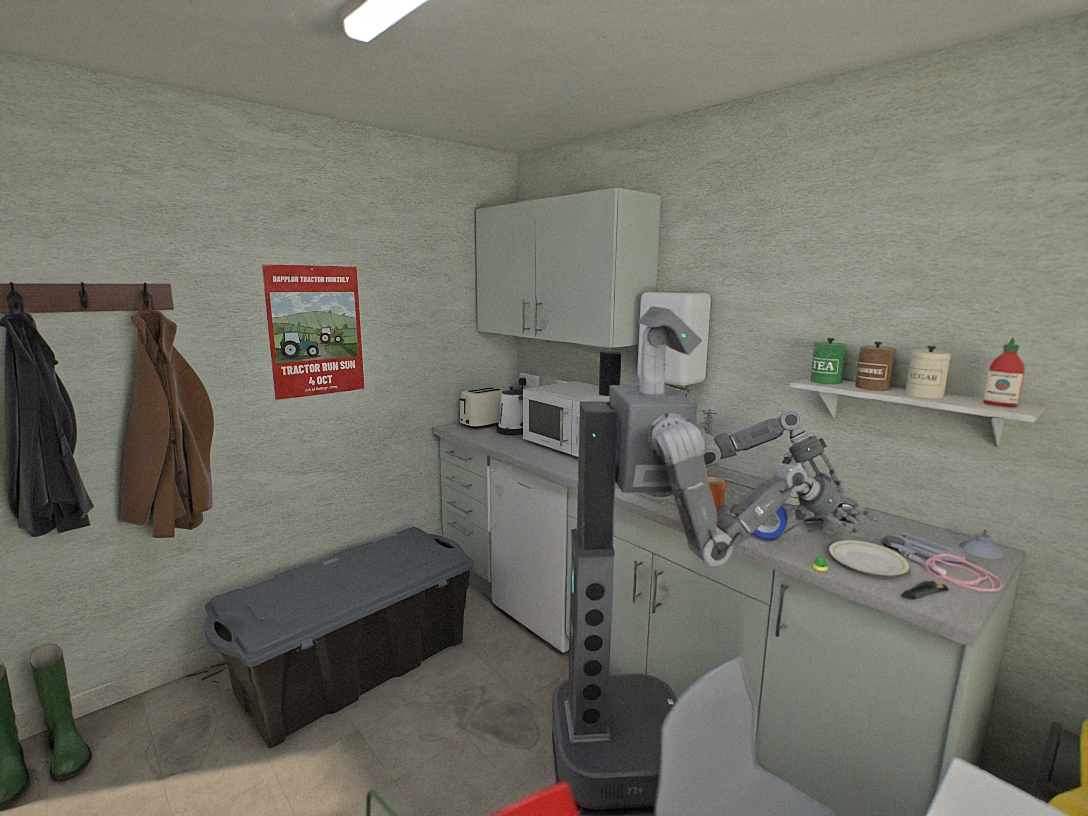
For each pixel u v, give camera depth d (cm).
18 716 208.1
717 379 240.3
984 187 165.0
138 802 184.7
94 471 211.4
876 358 179.6
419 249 285.3
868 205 188.3
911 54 173.2
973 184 166.8
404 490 303.1
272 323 244.2
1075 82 148.1
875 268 189.3
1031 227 158.5
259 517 254.6
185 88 209.8
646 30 158.2
